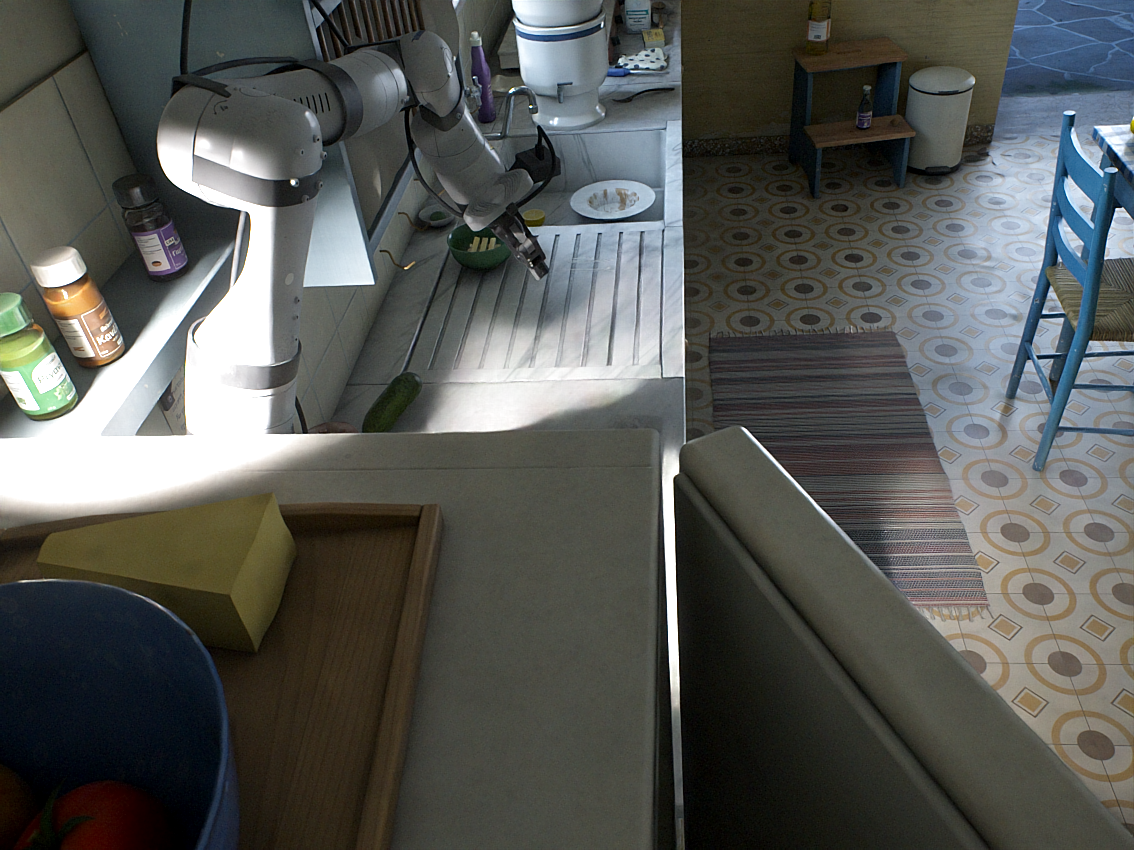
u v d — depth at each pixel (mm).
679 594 690
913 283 3357
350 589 533
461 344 1766
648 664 489
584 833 422
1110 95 4453
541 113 2500
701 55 4035
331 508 565
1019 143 4145
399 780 444
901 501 2532
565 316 1810
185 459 650
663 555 657
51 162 906
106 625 418
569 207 2511
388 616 516
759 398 2922
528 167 1156
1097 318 2340
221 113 703
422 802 440
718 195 4007
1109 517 2434
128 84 981
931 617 2238
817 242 3635
